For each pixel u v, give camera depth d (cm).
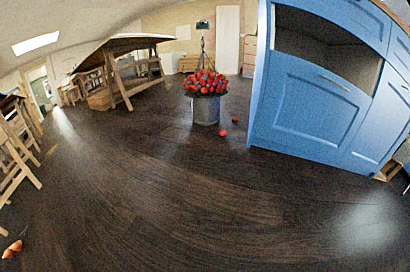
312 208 29.2
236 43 224.9
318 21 16.9
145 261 21.4
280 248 21.9
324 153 39.7
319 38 31.7
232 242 27.2
